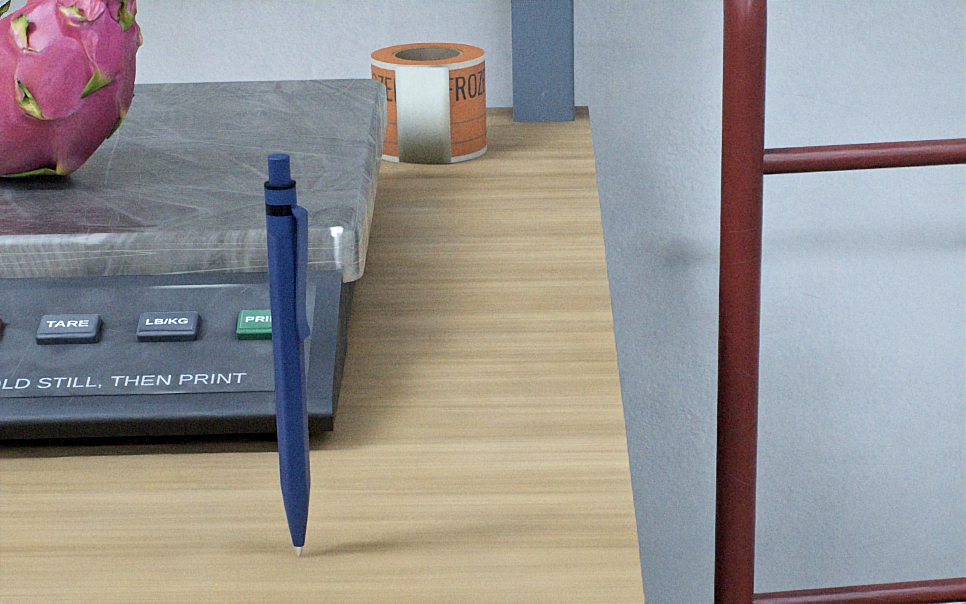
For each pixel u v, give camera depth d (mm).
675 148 1339
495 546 677
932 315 1372
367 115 1022
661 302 1373
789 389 1391
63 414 752
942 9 1305
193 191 886
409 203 1095
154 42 1324
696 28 1313
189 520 703
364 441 769
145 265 826
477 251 1006
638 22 1312
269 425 755
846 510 1420
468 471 739
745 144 1125
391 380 832
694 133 1335
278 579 657
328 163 929
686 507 1422
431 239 1028
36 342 786
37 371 770
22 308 806
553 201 1092
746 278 1152
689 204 1351
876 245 1357
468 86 1172
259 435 771
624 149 1340
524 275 966
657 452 1409
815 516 1422
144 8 1317
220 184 897
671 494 1419
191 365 771
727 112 1125
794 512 1421
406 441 768
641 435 1405
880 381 1388
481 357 856
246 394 756
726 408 1181
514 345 870
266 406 753
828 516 1421
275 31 1320
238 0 1314
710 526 1426
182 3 1315
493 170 1159
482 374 837
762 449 1406
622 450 755
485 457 751
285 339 643
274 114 1029
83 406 752
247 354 777
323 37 1320
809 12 1308
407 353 863
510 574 657
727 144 1131
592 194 1104
